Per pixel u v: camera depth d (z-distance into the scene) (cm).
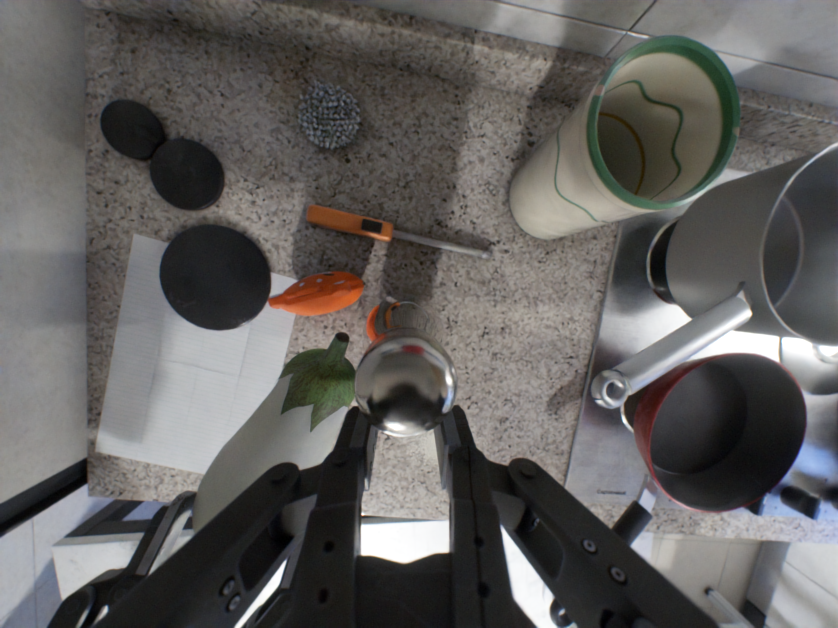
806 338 24.2
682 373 29.1
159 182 30.6
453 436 10.3
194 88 30.5
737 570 156.8
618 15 24.3
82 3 28.4
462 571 5.6
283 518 8.1
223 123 31.1
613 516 41.1
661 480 32.3
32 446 29.1
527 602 51.6
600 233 35.7
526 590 51.3
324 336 34.9
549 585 7.5
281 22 27.6
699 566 154.7
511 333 36.5
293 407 15.5
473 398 37.3
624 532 29.3
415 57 29.6
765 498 37.7
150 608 5.3
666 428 33.7
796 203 30.6
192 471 35.9
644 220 35.2
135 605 5.4
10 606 74.9
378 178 33.0
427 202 33.7
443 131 32.8
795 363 39.0
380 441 37.2
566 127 22.2
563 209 25.6
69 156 29.2
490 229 34.6
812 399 40.3
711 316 22.1
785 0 21.6
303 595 5.2
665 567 153.1
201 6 27.0
